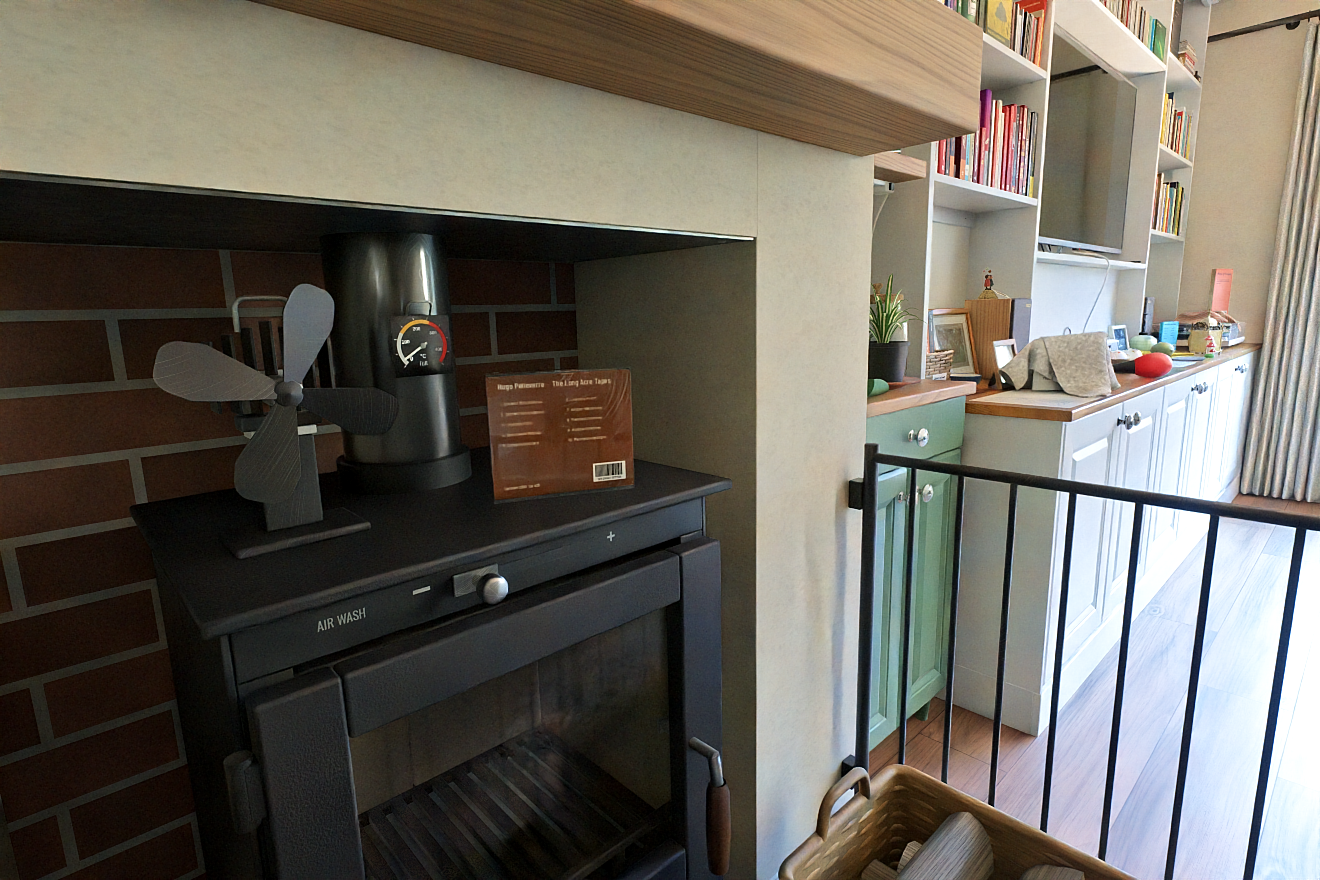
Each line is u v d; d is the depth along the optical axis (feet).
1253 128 10.457
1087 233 8.380
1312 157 9.727
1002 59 5.755
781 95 2.196
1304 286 10.018
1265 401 10.686
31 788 2.343
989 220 6.810
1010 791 4.443
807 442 3.117
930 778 3.199
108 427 2.372
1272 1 10.110
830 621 3.439
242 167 1.502
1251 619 6.733
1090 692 5.547
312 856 1.522
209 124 1.453
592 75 1.967
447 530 1.872
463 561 1.694
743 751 3.189
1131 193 9.427
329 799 1.533
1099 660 5.986
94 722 2.441
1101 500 5.466
